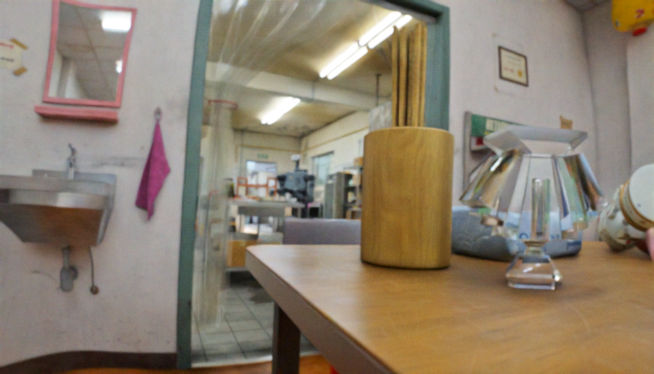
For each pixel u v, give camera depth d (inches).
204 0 68.11
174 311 64.54
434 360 5.00
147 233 63.21
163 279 64.02
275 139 420.50
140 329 61.72
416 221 12.75
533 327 6.38
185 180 65.80
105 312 59.16
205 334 84.21
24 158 54.09
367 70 215.96
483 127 98.03
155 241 63.74
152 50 64.38
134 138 62.81
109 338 59.02
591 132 125.45
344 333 6.23
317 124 361.57
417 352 5.30
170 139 65.45
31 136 54.63
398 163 12.97
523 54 108.72
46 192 44.65
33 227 46.41
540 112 110.84
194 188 66.42
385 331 6.20
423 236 12.74
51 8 56.46
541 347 5.28
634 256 16.57
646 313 6.85
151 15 64.22
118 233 61.09
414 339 5.85
